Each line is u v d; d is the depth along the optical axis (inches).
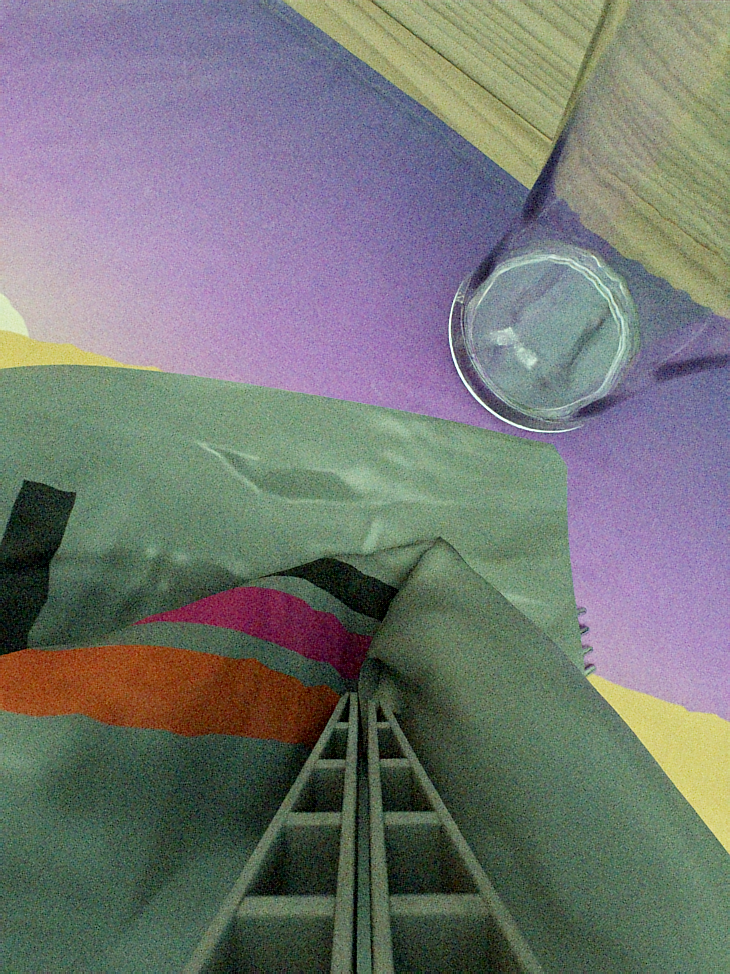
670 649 5.58
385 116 5.89
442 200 5.86
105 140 5.34
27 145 5.21
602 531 5.64
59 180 5.21
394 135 5.87
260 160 5.58
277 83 5.73
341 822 2.31
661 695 5.50
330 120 5.78
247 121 5.62
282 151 5.64
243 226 5.45
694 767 5.45
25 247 5.07
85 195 5.23
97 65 5.43
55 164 5.23
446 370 5.60
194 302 5.26
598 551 5.60
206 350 5.22
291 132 5.68
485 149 6.08
